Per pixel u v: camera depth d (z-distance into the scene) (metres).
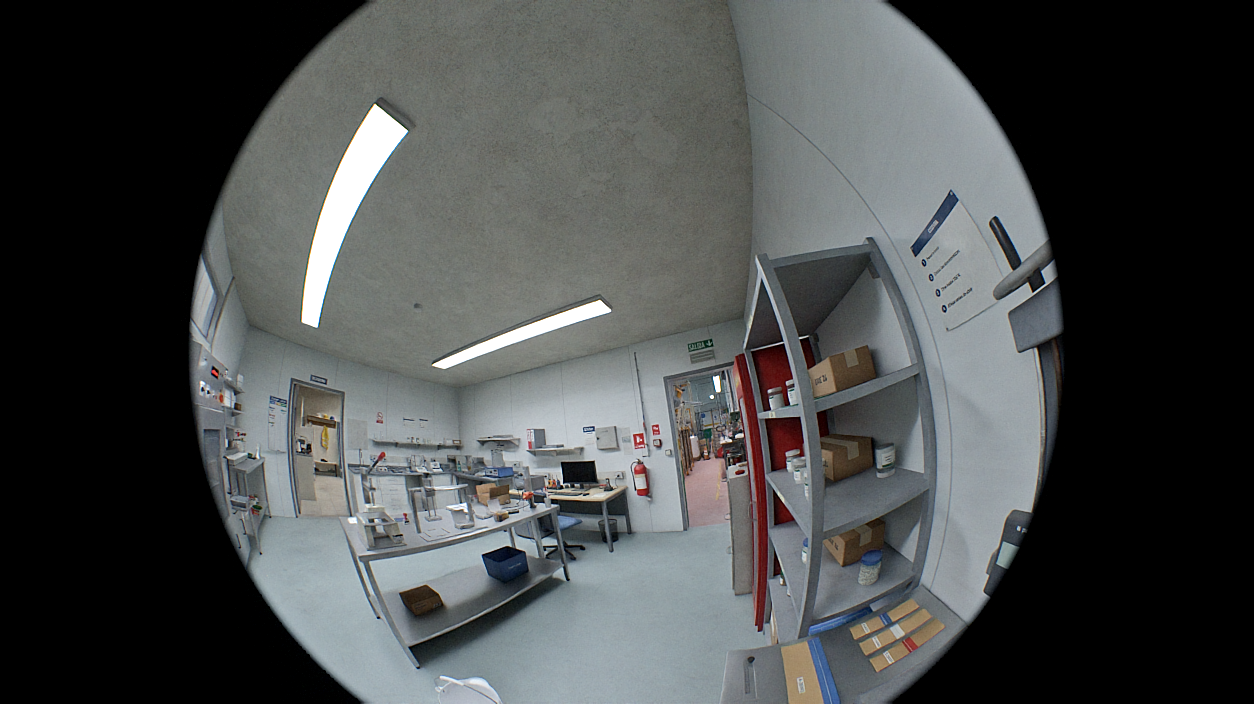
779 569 0.840
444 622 0.620
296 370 1.460
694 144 0.980
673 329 3.422
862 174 0.346
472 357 3.229
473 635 0.711
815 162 0.530
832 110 0.295
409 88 0.335
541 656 0.673
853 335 0.690
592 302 2.379
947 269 0.186
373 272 1.270
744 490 1.440
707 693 0.341
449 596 0.920
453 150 0.755
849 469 0.564
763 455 1.043
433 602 0.741
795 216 0.883
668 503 3.031
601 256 1.844
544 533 2.957
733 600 1.132
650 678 0.519
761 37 0.271
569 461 3.369
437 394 4.439
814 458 0.399
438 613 0.682
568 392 3.953
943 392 0.245
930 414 0.281
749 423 1.138
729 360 3.233
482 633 0.764
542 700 0.308
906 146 0.152
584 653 0.749
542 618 1.100
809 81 0.283
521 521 1.556
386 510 2.129
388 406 3.224
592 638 0.910
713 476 5.951
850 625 0.171
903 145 0.158
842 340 0.787
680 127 0.882
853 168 0.368
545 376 4.181
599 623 1.088
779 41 0.231
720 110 0.764
